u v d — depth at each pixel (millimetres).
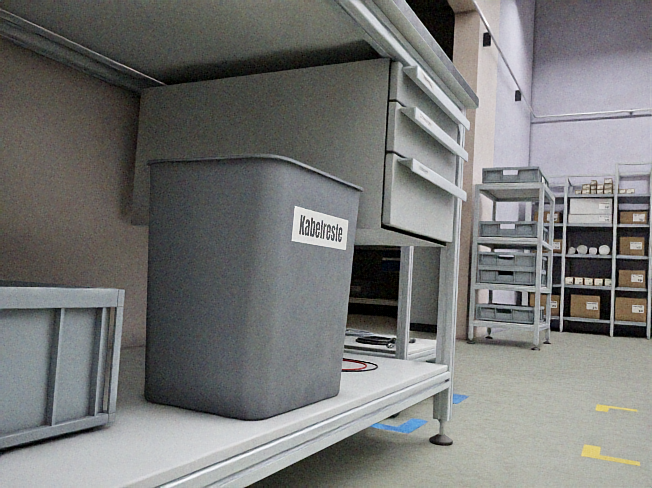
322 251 927
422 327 5135
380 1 1005
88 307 686
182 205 862
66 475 553
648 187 6444
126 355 1338
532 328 4101
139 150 1421
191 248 851
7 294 595
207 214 840
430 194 1337
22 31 1164
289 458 794
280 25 1124
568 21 6954
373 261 7835
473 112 4649
